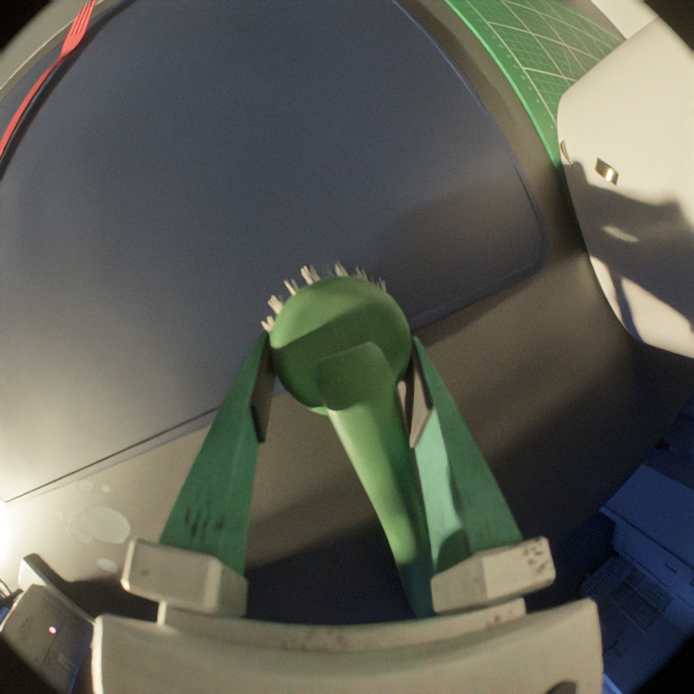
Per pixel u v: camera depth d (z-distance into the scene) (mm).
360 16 104
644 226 86
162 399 119
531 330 139
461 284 129
